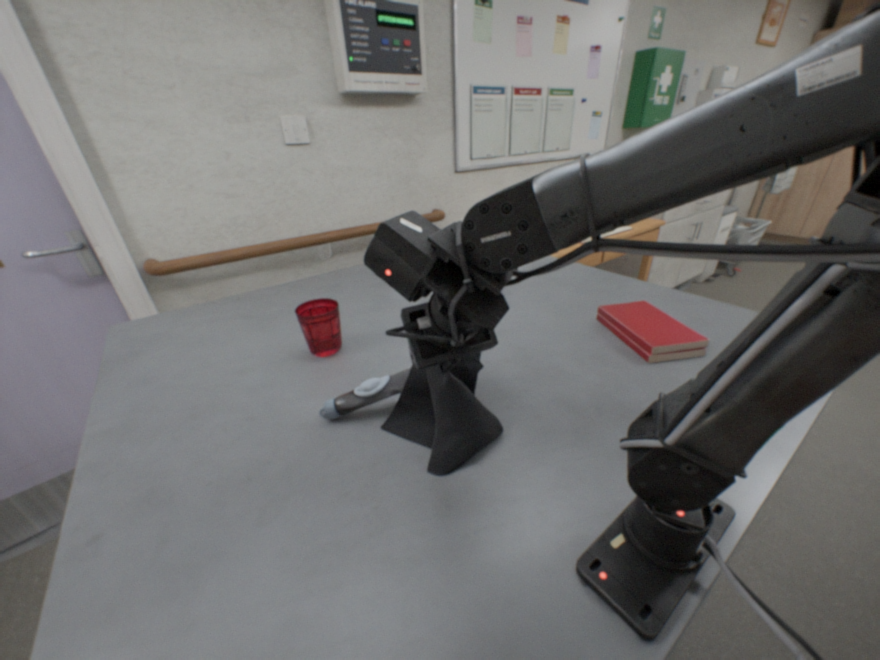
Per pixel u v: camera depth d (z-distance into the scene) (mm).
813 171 3678
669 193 214
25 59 861
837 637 979
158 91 1023
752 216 4179
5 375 1148
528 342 729
